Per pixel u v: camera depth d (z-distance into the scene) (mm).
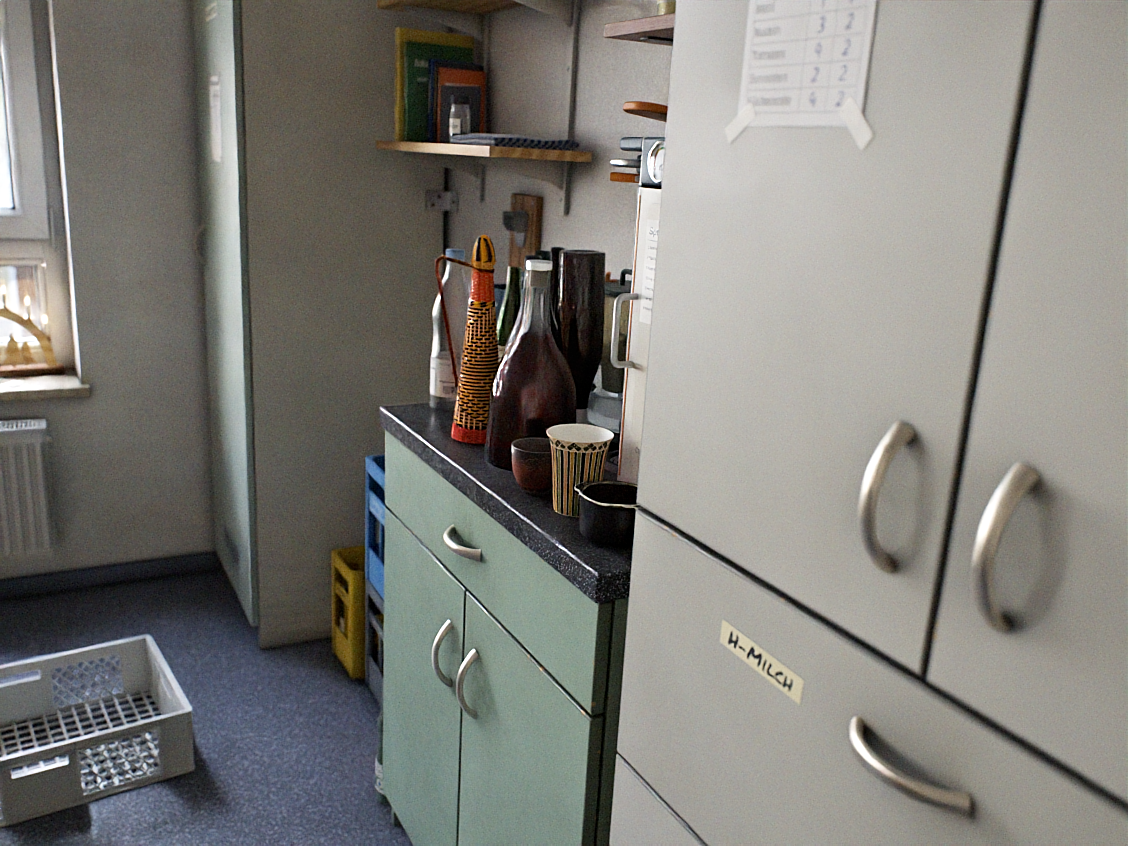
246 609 2732
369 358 2636
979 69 641
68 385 2850
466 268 2568
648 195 1233
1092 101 576
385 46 2444
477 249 1541
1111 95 566
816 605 819
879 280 731
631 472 1319
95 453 2934
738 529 904
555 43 2058
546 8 1939
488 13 2292
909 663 735
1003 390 645
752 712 907
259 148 2366
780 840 886
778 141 815
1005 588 655
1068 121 590
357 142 2473
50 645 2663
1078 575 608
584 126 1981
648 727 1072
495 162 1972
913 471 717
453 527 1534
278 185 2409
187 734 2155
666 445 997
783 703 867
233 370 2615
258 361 2498
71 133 2690
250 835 1984
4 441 2694
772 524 861
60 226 2938
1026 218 620
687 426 962
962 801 693
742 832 936
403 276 2622
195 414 3044
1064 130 593
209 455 3097
